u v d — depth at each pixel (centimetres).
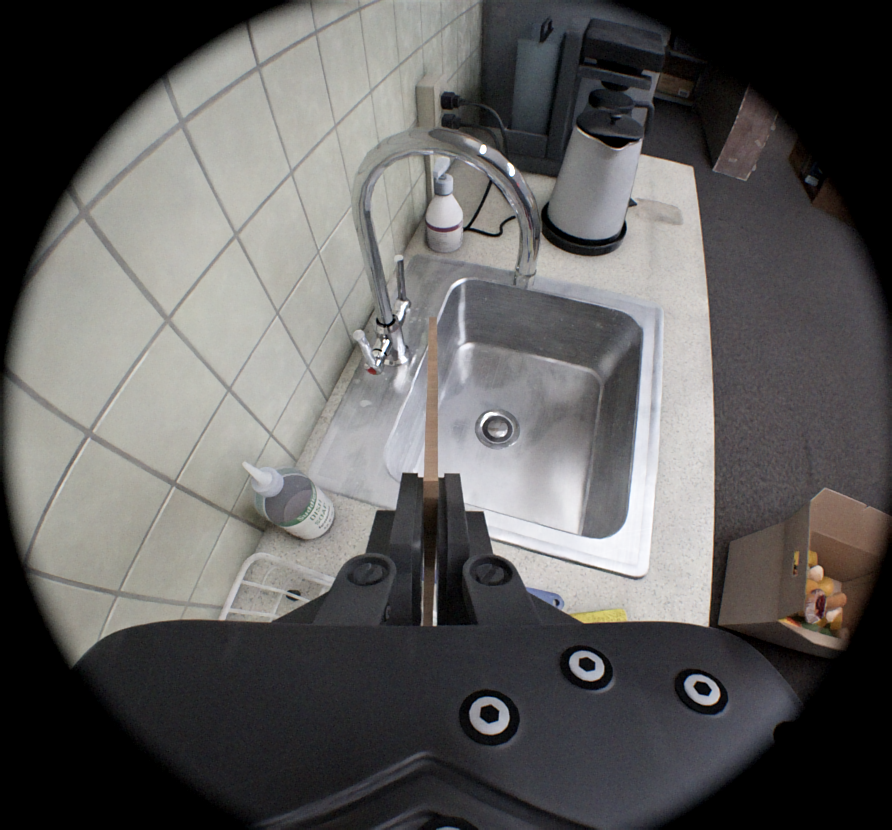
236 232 34.8
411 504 10.5
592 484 71.3
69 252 20.5
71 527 25.0
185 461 36.0
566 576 49.5
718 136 245.3
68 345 22.4
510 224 81.0
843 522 101.2
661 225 81.4
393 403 61.2
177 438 34.2
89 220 21.2
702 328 67.9
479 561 8.9
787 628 99.3
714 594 128.9
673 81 282.9
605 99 76.3
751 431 157.6
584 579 49.3
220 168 30.4
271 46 30.0
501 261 75.8
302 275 47.2
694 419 59.5
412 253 77.1
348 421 59.8
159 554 34.7
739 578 122.6
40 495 22.1
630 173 64.1
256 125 32.5
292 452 55.5
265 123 33.4
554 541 51.3
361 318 66.7
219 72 26.2
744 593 116.8
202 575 41.7
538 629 5.1
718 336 181.0
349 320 62.6
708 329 67.8
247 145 32.4
